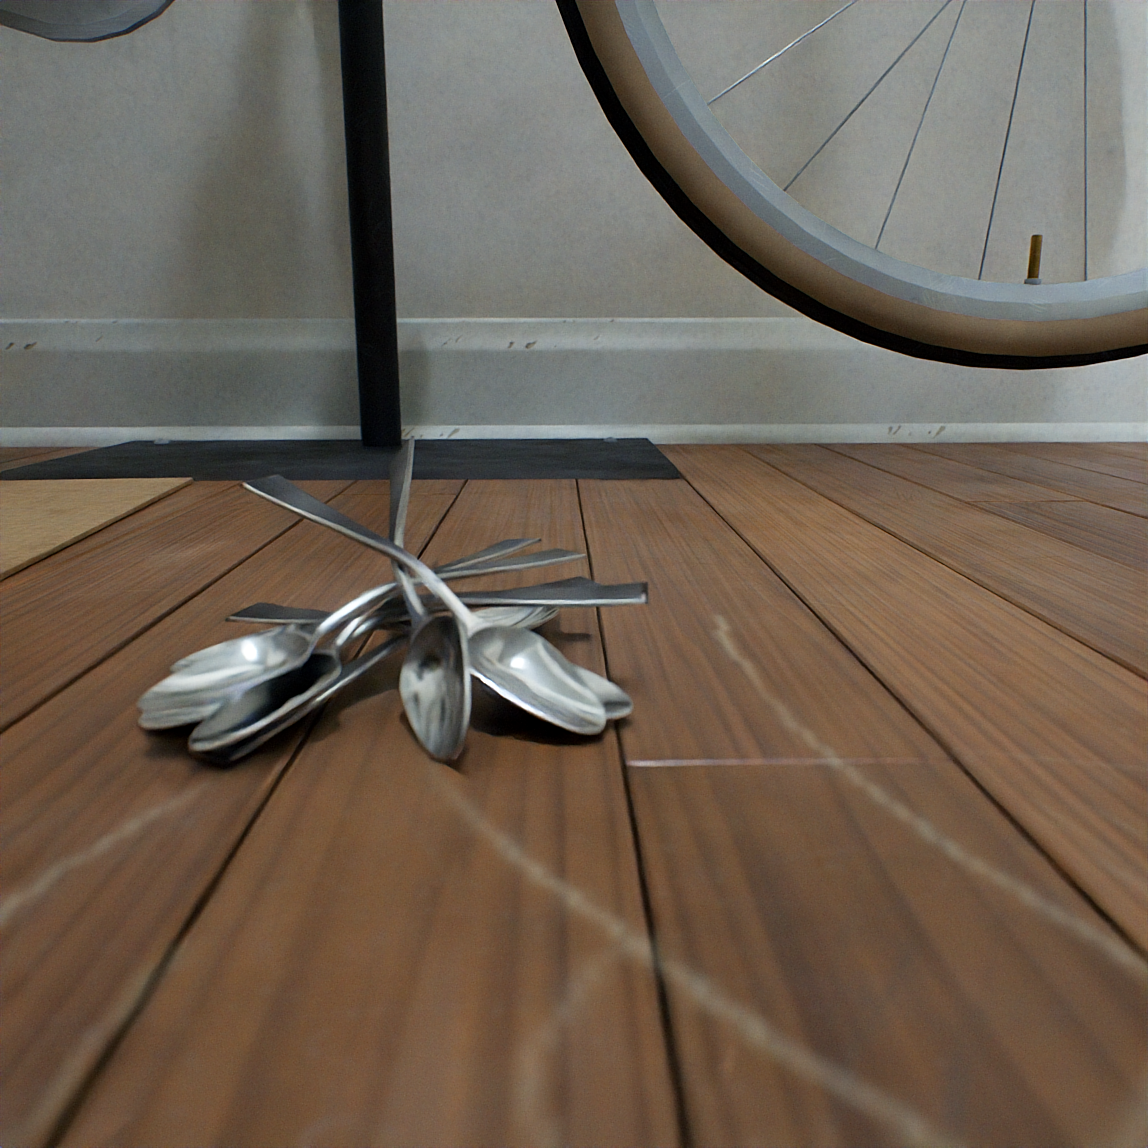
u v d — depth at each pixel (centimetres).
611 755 24.5
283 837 20.4
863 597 39.5
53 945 16.8
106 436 98.0
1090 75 95.4
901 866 19.2
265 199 96.3
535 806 21.8
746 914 17.6
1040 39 94.5
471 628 27.0
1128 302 66.7
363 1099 13.3
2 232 96.4
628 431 99.2
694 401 99.7
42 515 56.3
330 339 98.0
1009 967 16.1
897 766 23.7
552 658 27.2
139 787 22.7
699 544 50.0
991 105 95.8
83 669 31.0
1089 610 37.4
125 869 19.2
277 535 52.6
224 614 37.2
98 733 25.9
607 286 99.0
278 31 92.8
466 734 25.8
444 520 56.8
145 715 26.1
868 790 22.5
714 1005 15.2
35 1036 14.6
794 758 24.3
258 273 97.9
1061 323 66.7
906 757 24.3
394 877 18.9
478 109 94.8
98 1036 14.6
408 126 95.0
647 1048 14.3
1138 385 100.4
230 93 94.0
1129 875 18.9
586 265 98.4
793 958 16.3
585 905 17.9
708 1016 14.9
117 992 15.5
